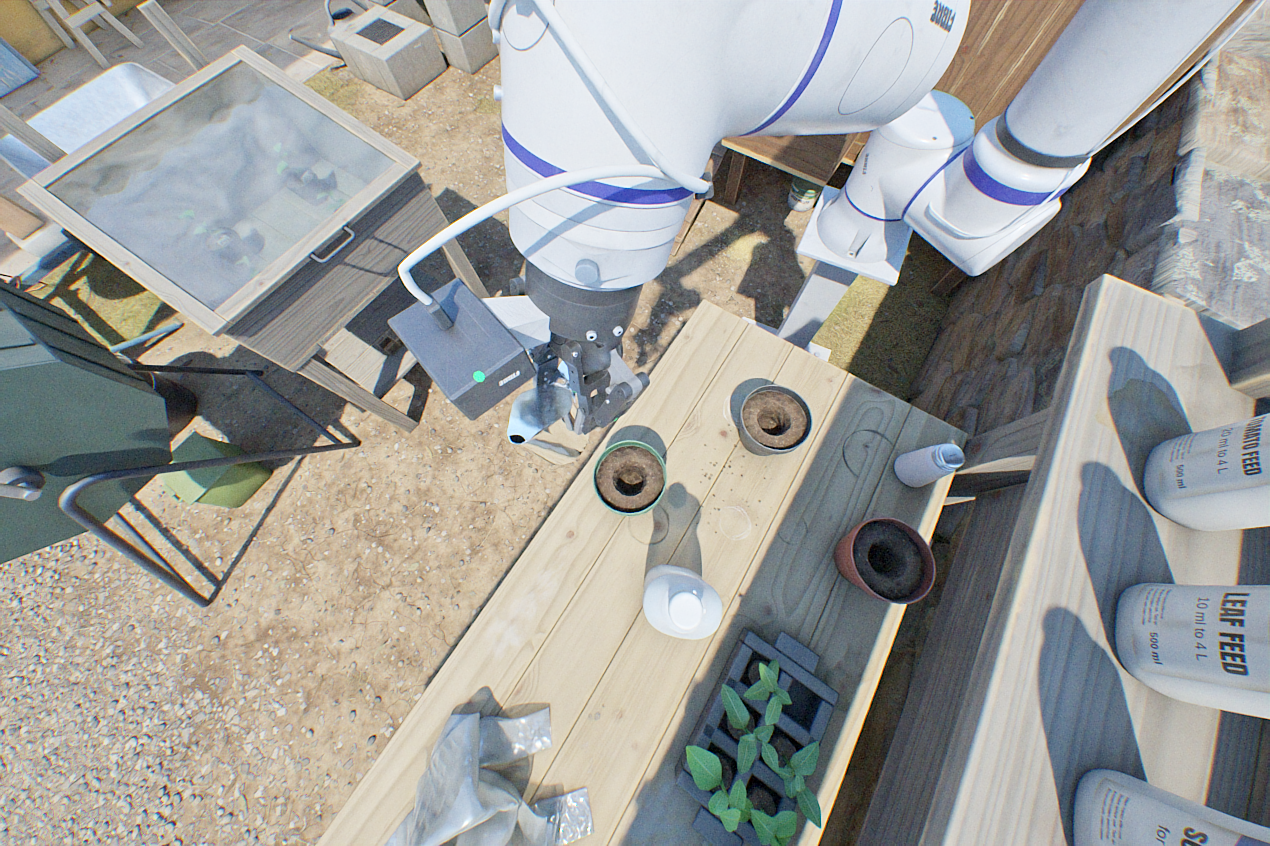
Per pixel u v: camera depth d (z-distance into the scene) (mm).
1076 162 586
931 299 1862
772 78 174
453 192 2159
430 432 1653
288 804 1214
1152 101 1065
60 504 941
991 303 1429
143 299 1918
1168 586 283
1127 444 356
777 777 523
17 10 2501
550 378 376
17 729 1279
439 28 2377
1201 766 270
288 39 2710
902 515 682
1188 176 863
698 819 509
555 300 243
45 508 952
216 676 1340
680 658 608
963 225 722
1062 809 264
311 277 1024
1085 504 337
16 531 925
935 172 738
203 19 2827
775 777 523
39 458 902
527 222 205
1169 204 860
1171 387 376
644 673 602
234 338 949
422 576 1449
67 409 903
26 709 1304
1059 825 261
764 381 778
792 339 1404
